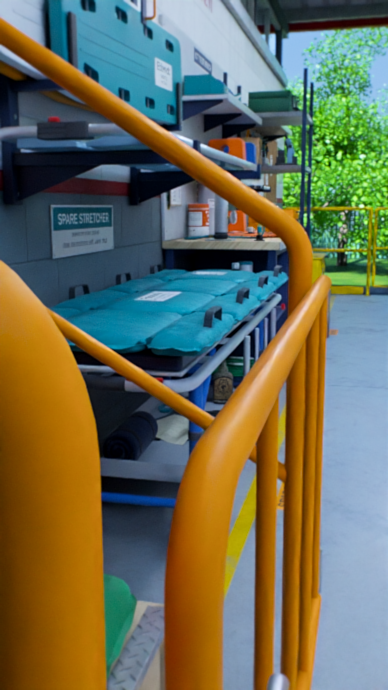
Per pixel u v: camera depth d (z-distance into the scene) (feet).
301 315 2.344
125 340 5.698
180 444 8.468
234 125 16.240
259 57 21.632
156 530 7.865
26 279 7.389
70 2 6.504
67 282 8.406
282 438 10.970
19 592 0.760
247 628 6.033
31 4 6.218
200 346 5.588
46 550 0.753
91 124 5.753
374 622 6.117
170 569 0.971
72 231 8.419
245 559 7.211
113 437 7.559
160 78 9.321
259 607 1.771
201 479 1.015
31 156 6.739
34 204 7.498
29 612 0.765
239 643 5.827
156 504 6.972
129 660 3.818
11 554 0.756
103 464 7.520
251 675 5.430
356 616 6.206
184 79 12.597
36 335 0.744
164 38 9.430
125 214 10.312
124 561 7.179
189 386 5.707
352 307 25.291
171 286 9.058
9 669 0.788
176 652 0.964
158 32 9.160
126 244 10.408
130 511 8.359
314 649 3.572
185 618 0.952
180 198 12.699
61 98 7.426
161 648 4.387
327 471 9.602
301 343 2.057
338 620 6.147
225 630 6.006
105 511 8.362
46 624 0.769
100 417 9.657
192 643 0.955
